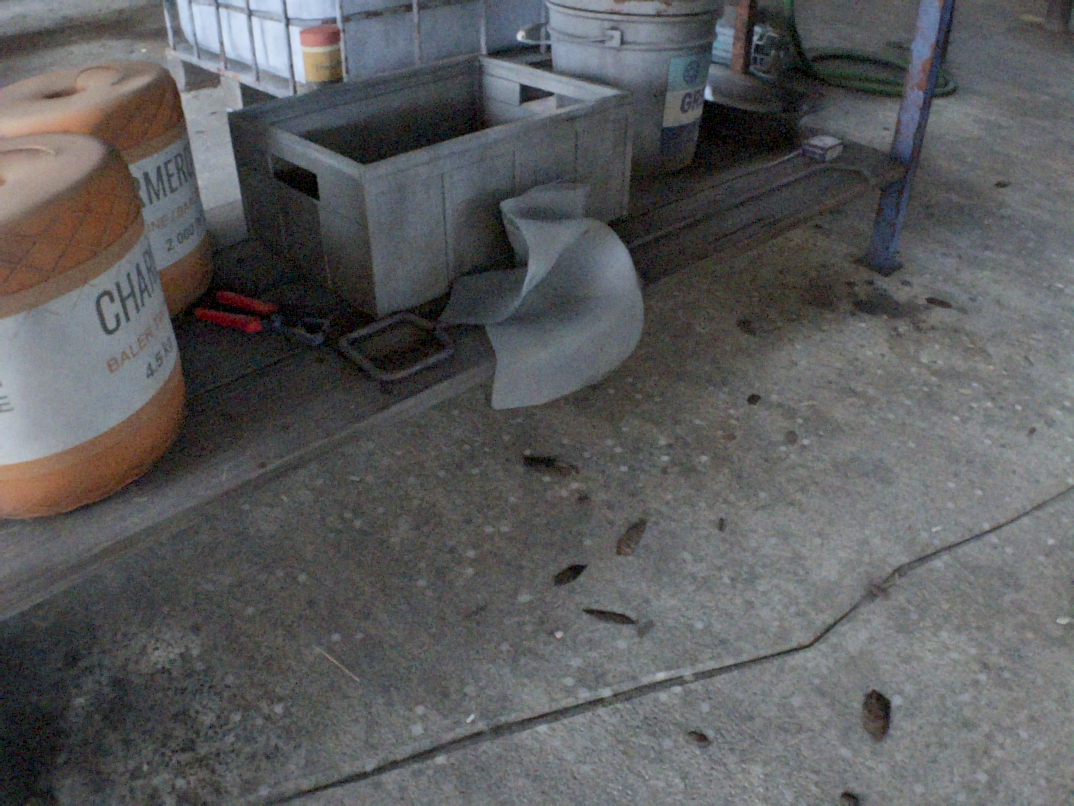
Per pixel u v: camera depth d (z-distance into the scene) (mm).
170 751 660
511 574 838
